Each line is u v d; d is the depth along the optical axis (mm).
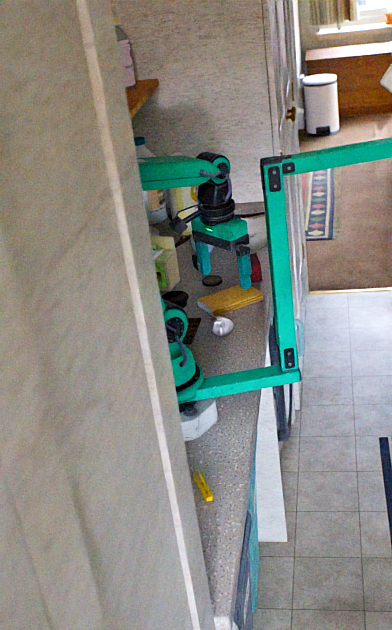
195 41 2380
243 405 1582
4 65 505
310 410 3064
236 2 2310
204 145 2535
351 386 3174
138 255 787
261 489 2378
